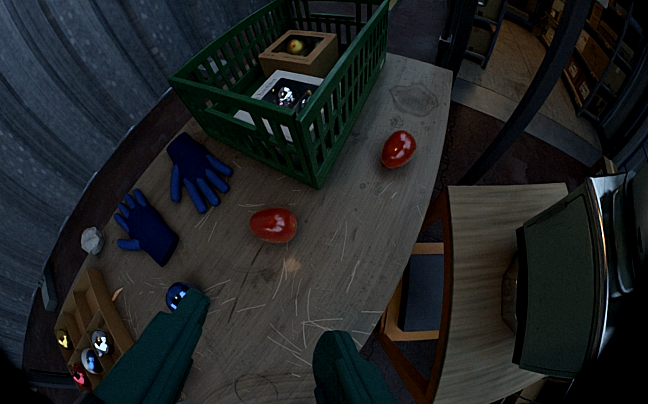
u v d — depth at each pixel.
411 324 0.546
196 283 0.270
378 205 0.303
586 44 0.693
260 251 0.293
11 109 0.139
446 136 1.279
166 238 0.309
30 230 0.182
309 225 0.306
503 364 0.109
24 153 0.176
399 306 0.671
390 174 0.330
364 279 0.243
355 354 0.058
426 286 0.623
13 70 0.122
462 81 1.554
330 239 0.287
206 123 0.397
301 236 0.298
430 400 0.129
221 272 0.279
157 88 0.448
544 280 0.116
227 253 0.298
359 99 0.379
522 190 0.296
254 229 0.275
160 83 0.450
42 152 0.223
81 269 0.286
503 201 0.301
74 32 0.219
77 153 0.295
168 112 2.088
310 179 0.318
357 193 0.322
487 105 1.344
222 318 0.233
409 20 2.400
